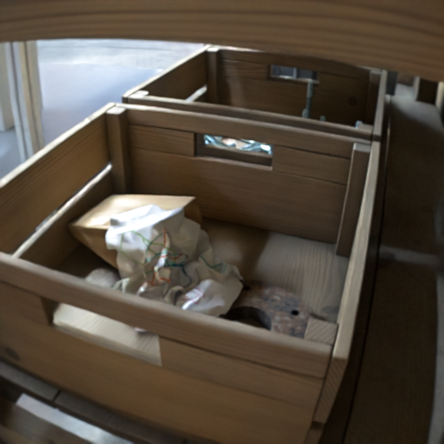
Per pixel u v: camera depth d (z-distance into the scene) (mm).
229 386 383
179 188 768
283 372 349
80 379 470
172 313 358
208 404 408
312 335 341
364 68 950
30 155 949
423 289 652
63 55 3138
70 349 441
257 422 399
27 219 581
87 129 672
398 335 580
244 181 719
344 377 528
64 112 1518
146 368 409
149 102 752
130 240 583
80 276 659
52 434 477
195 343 365
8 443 517
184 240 608
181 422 444
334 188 671
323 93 1017
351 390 512
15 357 506
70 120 1455
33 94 895
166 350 383
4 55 1300
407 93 2486
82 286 381
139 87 797
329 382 338
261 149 983
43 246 626
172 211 596
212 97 1096
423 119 1225
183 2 150
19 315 445
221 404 401
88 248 713
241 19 147
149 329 375
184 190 767
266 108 1088
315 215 707
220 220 778
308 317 564
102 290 377
